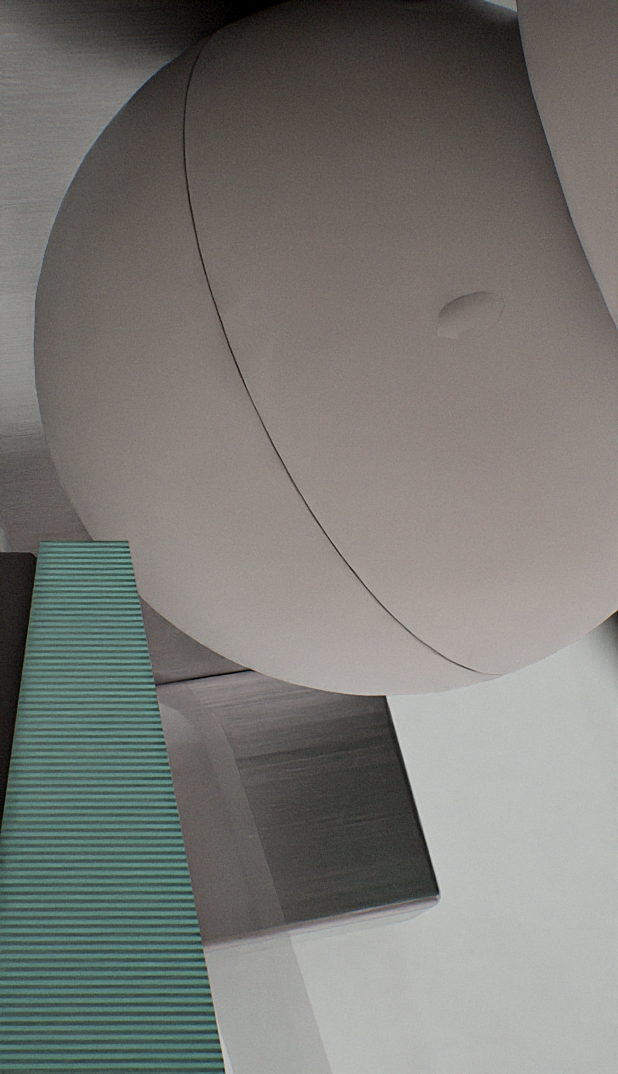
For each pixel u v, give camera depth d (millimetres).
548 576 322
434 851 703
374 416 308
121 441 321
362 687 337
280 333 308
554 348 310
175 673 649
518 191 311
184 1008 79
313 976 679
